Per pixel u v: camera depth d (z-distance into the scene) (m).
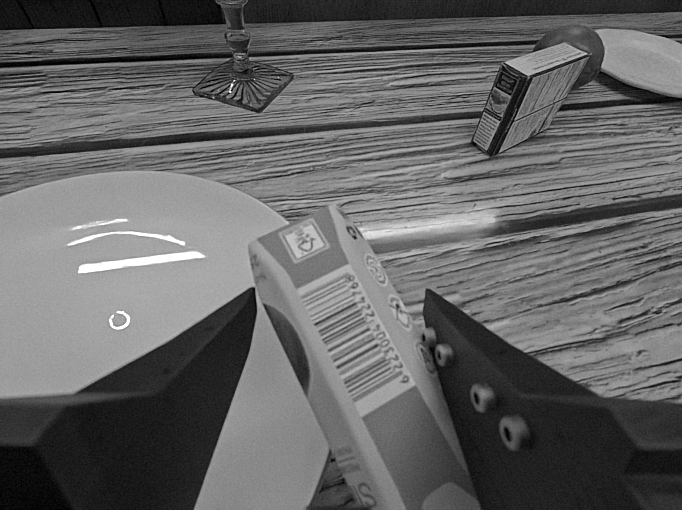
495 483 0.082
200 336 0.091
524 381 0.075
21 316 0.196
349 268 0.113
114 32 0.420
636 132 0.362
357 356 0.105
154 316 0.201
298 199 0.276
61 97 0.336
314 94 0.367
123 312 0.201
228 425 0.170
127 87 0.353
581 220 0.282
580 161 0.327
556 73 0.284
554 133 0.352
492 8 0.564
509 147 0.327
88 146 0.297
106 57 0.385
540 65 0.277
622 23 0.538
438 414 0.103
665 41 0.468
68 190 0.241
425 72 0.409
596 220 0.283
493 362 0.082
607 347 0.218
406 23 0.488
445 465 0.099
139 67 0.377
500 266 0.250
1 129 0.303
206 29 0.439
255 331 0.199
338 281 0.111
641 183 0.314
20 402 0.052
